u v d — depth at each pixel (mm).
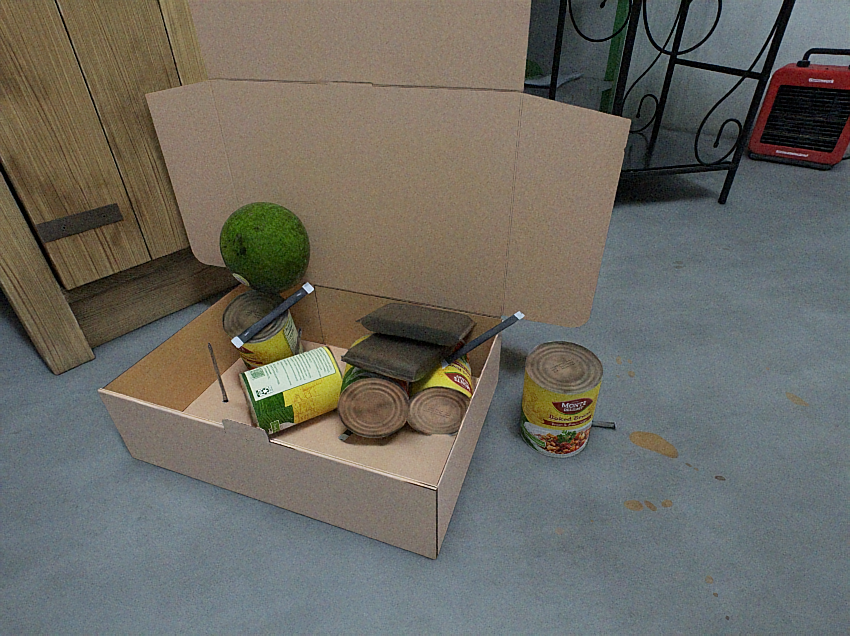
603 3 1110
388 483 389
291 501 460
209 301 797
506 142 460
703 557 426
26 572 426
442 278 565
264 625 387
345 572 421
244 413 581
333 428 558
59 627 388
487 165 478
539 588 407
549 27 1806
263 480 456
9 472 516
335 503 434
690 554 429
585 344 684
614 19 1657
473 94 448
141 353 684
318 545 442
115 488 497
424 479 498
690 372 630
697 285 812
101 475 511
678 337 693
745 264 870
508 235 509
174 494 490
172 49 597
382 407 510
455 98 455
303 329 689
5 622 392
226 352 642
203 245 666
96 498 488
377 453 527
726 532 446
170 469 512
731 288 802
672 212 1075
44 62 511
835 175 1262
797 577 411
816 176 1258
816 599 396
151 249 663
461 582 412
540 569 420
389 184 525
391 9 431
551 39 1820
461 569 421
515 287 538
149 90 594
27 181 536
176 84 614
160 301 747
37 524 465
